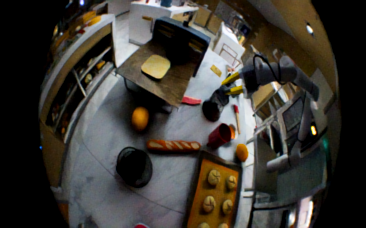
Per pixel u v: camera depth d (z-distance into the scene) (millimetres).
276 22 1896
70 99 665
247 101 2551
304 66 1045
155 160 363
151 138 394
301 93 849
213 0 3307
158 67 396
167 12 1295
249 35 3925
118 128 349
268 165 597
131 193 269
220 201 367
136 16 1370
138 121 338
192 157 425
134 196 269
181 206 316
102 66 1175
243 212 1155
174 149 389
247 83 356
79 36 357
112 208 203
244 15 3286
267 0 1145
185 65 486
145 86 347
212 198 333
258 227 791
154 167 349
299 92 896
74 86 571
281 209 609
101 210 170
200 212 321
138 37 1745
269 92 1882
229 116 627
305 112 280
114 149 308
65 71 309
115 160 293
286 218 426
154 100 474
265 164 609
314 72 682
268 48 2838
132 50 1777
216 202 360
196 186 371
